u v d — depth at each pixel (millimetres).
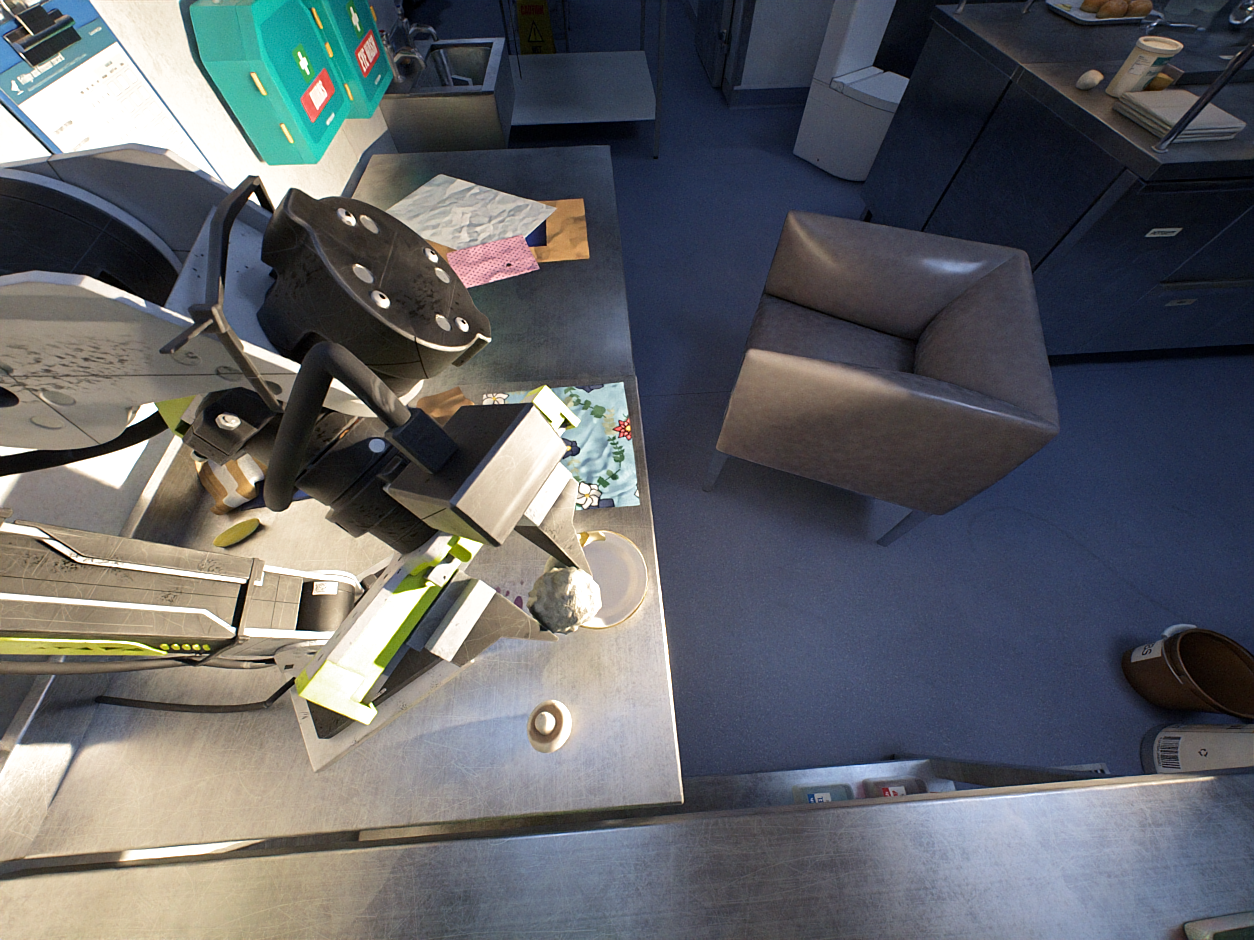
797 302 1524
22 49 497
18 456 160
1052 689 1305
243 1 724
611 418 709
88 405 130
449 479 126
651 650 527
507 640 534
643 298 2247
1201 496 1633
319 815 448
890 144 2181
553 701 481
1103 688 1305
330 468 178
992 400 967
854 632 1394
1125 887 423
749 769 1210
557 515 251
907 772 1041
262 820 446
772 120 3298
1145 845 439
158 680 515
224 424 152
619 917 416
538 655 525
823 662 1349
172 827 444
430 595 210
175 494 604
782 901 420
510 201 1098
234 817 448
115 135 597
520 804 451
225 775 466
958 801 459
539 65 3306
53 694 462
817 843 442
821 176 2865
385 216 160
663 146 3099
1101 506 1615
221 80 763
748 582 1480
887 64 2799
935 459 1090
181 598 311
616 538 583
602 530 584
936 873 430
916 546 1541
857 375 1000
